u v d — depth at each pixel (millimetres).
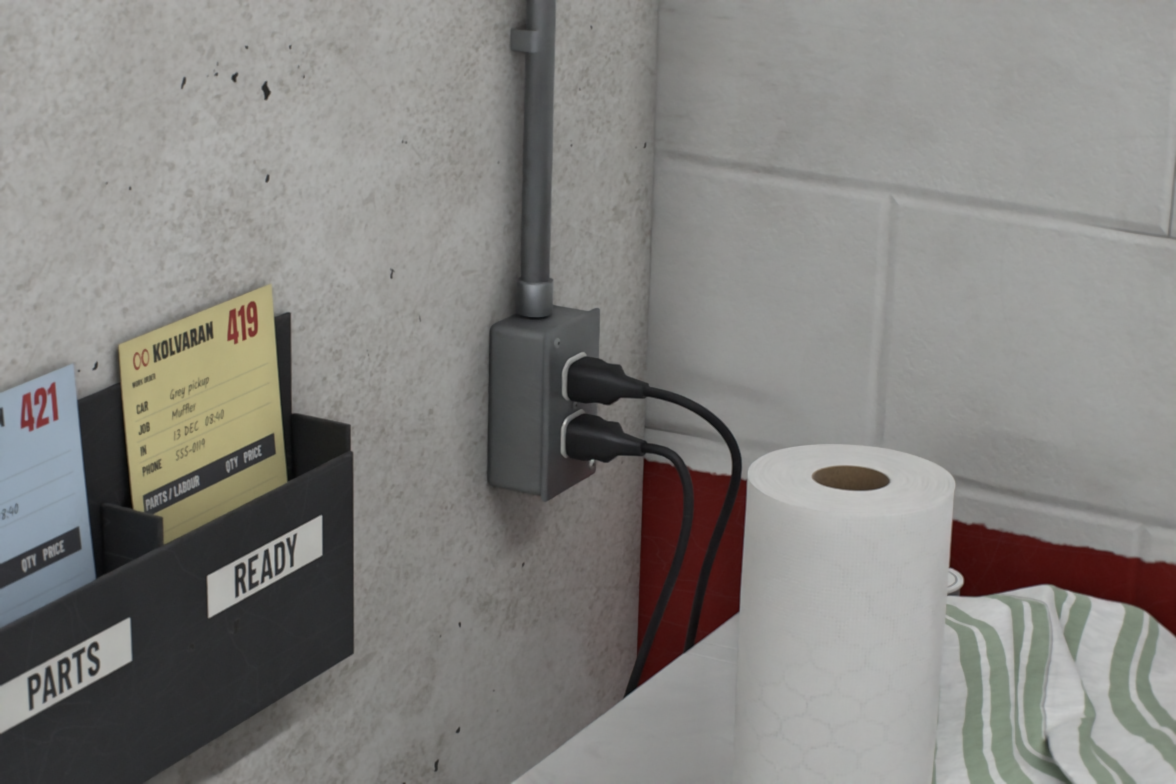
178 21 1396
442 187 1667
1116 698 1705
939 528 1409
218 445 1480
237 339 1487
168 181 1414
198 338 1454
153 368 1421
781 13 1846
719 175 1902
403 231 1635
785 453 1471
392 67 1592
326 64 1528
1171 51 1718
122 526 1396
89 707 1348
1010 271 1814
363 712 1689
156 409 1427
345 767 1681
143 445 1420
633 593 2014
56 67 1313
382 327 1633
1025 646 1650
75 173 1342
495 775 1865
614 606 1989
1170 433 1788
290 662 1513
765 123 1874
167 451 1439
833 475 1456
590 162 1836
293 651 1514
